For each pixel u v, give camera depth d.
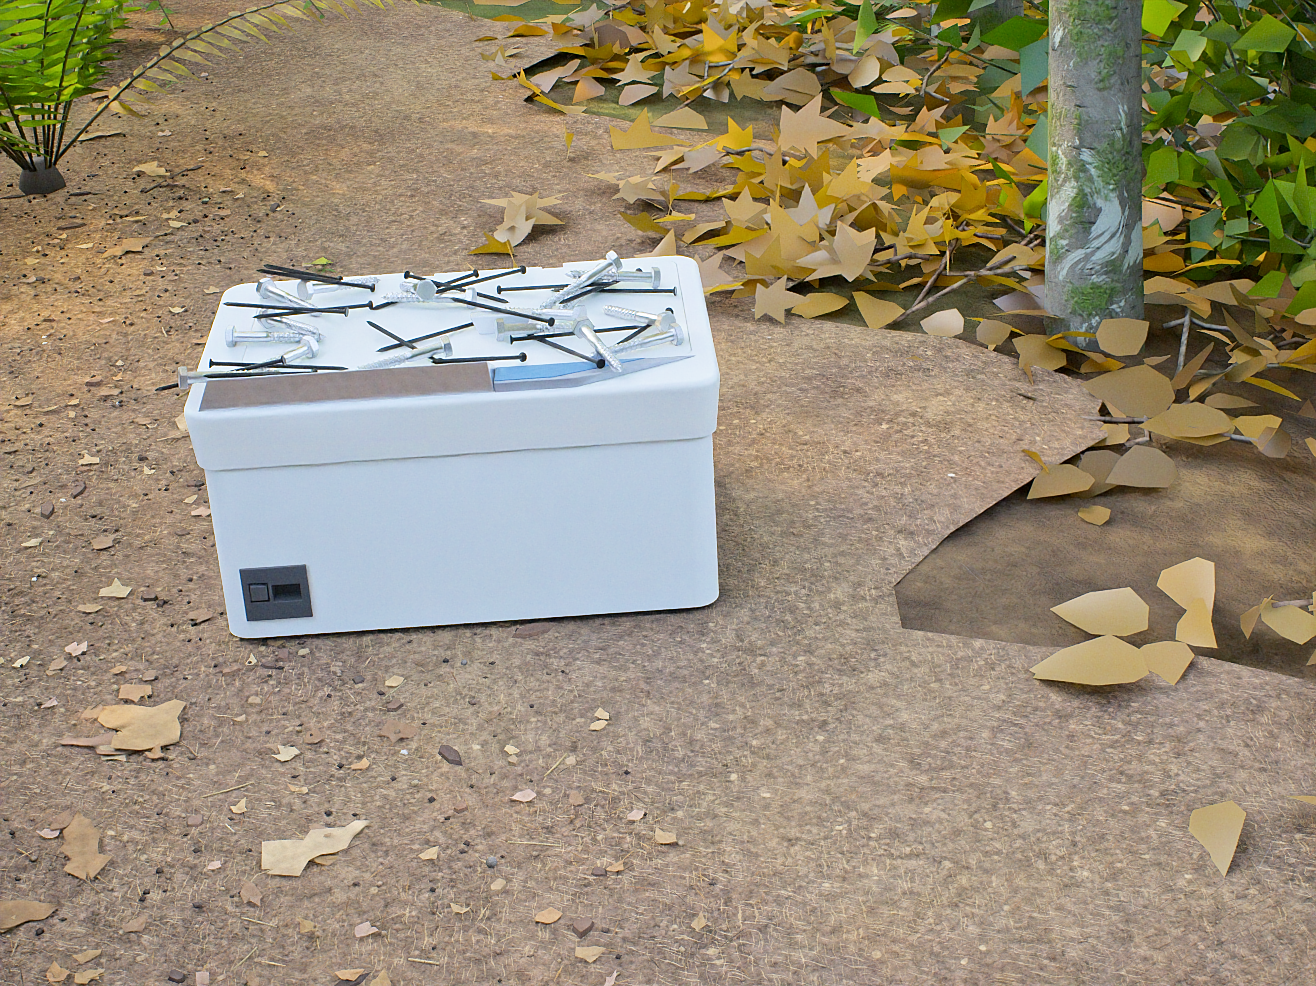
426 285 1.906
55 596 1.959
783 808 1.610
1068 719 1.704
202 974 1.463
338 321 1.925
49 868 1.585
